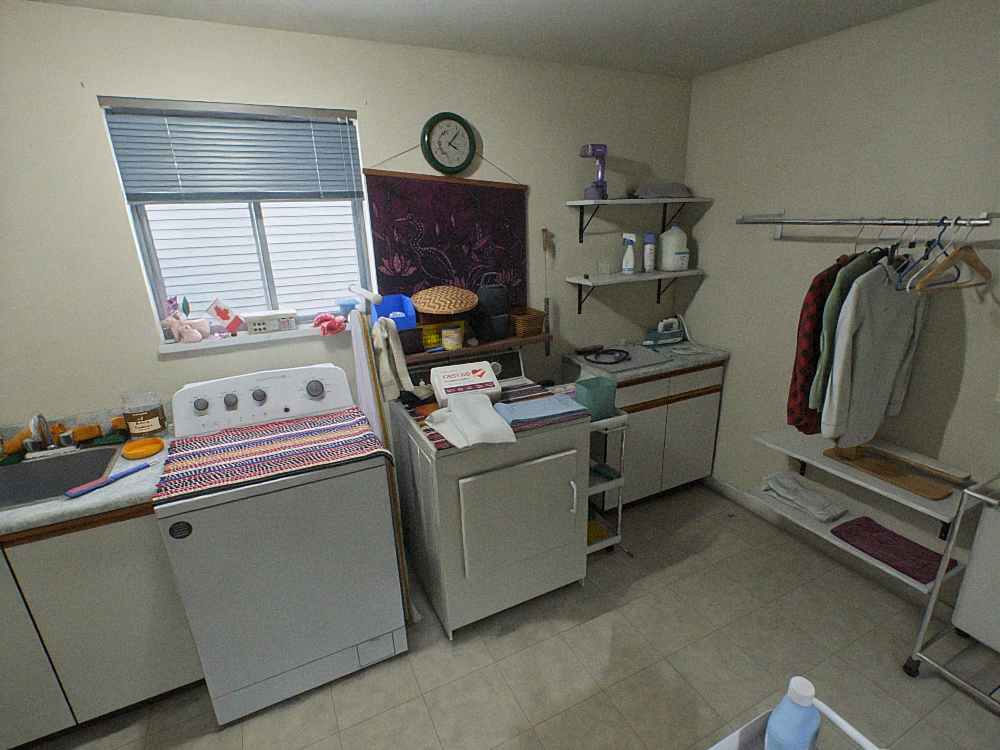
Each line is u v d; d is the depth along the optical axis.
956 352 1.946
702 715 1.773
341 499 1.727
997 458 1.889
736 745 1.036
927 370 2.042
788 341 2.563
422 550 2.241
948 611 2.113
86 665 1.660
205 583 1.597
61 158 1.736
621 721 1.760
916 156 1.953
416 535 2.303
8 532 1.441
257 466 1.683
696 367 2.849
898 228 2.048
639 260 2.998
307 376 2.105
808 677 1.903
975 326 1.880
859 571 2.426
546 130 2.505
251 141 1.983
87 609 1.614
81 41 1.678
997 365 1.843
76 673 1.653
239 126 1.951
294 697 1.885
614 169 2.745
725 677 1.913
